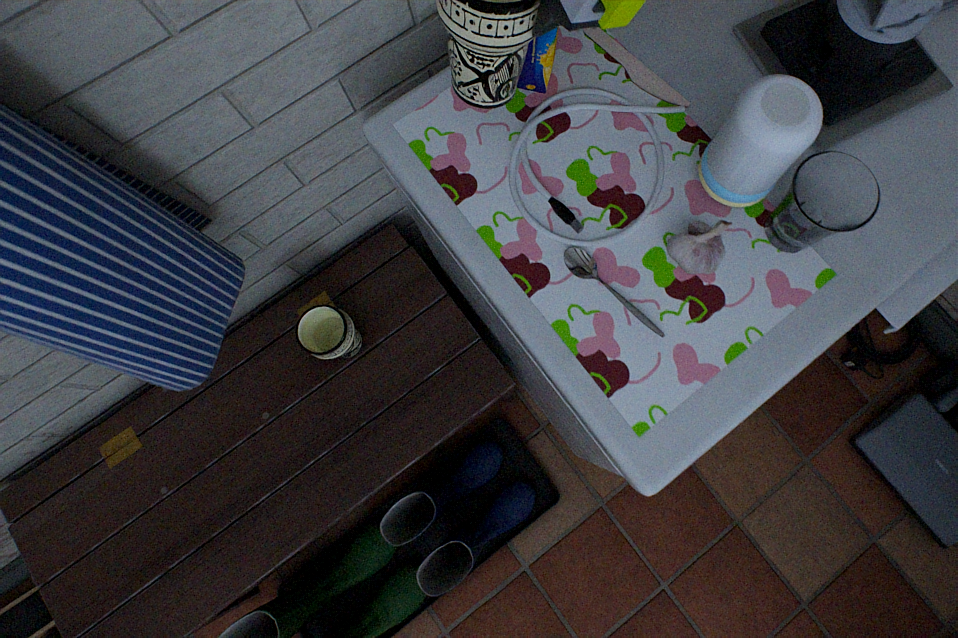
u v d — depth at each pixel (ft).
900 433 4.251
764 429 4.490
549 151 1.989
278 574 4.215
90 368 2.669
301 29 1.897
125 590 2.804
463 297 3.459
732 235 1.915
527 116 2.023
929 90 2.028
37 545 2.854
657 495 4.366
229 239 2.555
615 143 1.998
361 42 2.112
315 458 2.964
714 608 4.168
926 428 4.242
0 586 3.970
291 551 2.851
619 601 4.175
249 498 2.912
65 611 2.780
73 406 2.834
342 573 3.918
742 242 1.909
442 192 1.952
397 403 3.037
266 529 2.876
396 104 2.038
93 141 1.745
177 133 1.916
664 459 1.737
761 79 1.497
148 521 2.883
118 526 2.877
